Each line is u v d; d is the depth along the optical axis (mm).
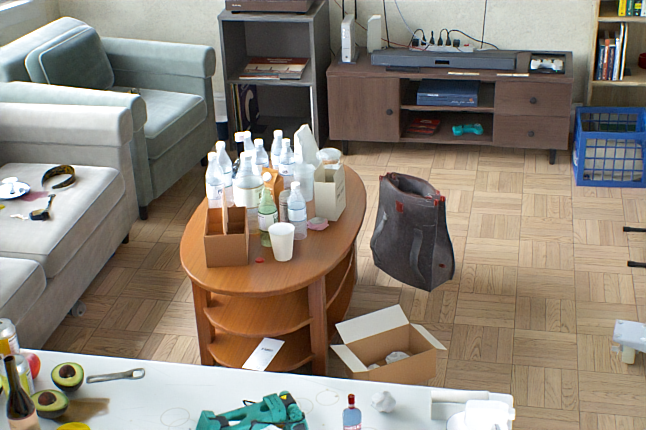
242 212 3507
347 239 3498
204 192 4928
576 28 5107
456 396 2212
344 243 3474
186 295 4092
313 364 3549
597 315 3822
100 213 4005
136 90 4938
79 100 4418
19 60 4658
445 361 3611
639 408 3329
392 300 3984
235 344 3594
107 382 2369
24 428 2128
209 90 5018
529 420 3303
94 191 4032
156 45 4995
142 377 2377
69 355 2474
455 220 4547
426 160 5131
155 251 4429
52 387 2362
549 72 4781
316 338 3493
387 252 4107
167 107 4804
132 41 5060
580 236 4363
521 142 4930
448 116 5301
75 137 4238
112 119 4183
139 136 4455
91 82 4860
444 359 3622
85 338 3852
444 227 3952
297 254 3422
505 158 5106
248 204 3503
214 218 3515
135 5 5570
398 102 4970
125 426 2223
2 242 3682
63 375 2317
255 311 3496
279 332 3383
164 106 4816
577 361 3573
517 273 4118
